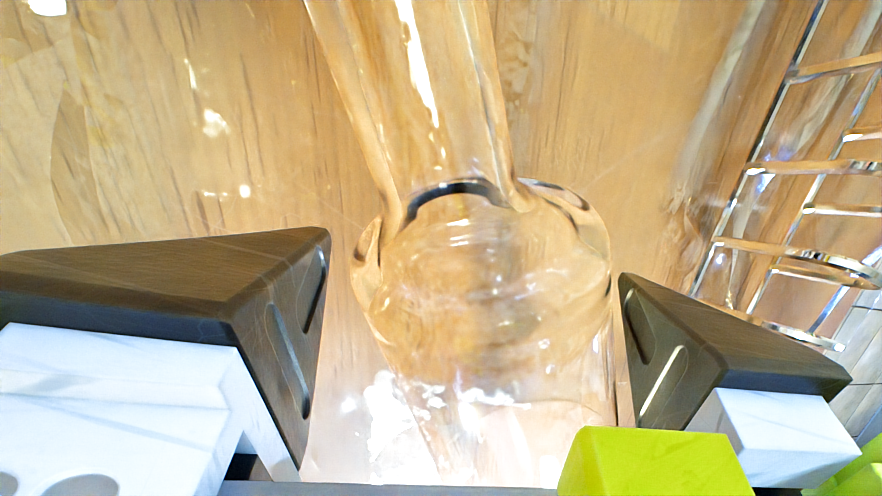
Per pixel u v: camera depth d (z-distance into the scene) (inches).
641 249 7.18
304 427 3.24
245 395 2.33
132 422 2.04
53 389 2.00
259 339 2.47
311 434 6.21
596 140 5.85
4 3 3.34
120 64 3.74
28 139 3.74
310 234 3.58
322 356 5.68
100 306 2.01
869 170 5.66
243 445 2.42
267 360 2.58
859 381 81.82
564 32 5.04
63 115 3.75
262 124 4.27
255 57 4.04
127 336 2.13
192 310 2.10
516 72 5.01
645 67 5.66
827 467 2.82
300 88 4.26
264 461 2.58
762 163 6.66
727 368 2.73
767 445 2.59
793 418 2.80
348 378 6.01
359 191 4.89
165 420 2.08
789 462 2.72
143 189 4.15
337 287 5.31
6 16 3.38
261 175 4.45
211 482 2.02
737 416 2.70
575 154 5.81
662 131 6.23
